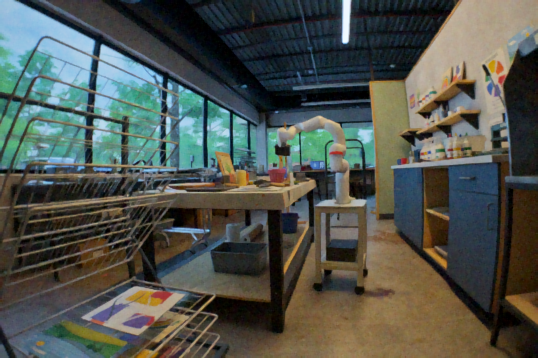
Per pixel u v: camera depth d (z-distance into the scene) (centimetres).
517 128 86.1
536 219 92.9
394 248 256.7
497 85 158.0
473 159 117.6
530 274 92.1
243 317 139.2
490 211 105.0
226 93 710.0
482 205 112.9
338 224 407.6
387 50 609.9
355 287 162.2
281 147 217.7
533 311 69.6
